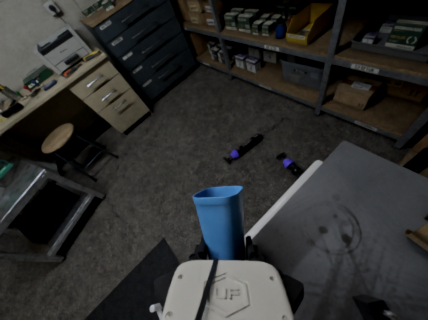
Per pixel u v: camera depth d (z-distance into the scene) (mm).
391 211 265
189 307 132
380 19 1011
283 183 1233
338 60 1012
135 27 1676
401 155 1095
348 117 1223
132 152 1899
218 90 1980
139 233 1383
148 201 1510
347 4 824
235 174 1384
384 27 960
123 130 2000
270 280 155
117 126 1934
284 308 130
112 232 1465
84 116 2227
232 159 1462
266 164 1345
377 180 291
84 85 1561
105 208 1619
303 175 387
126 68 1811
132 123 2021
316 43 1113
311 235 281
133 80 1957
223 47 1706
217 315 124
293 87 1495
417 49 857
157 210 1438
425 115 887
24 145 1863
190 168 1550
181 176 1536
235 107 1760
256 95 1754
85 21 1618
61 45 1482
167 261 1204
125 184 1694
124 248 1358
